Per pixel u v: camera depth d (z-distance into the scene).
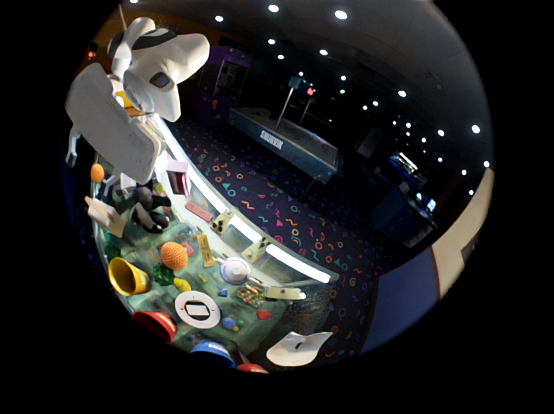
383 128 5.804
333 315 0.430
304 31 1.827
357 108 9.335
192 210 0.333
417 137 3.585
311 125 5.128
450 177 1.742
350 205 2.183
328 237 1.406
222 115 2.927
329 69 3.806
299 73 7.256
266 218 1.408
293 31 1.987
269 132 1.669
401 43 0.626
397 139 5.442
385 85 2.231
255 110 2.380
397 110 3.132
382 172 4.655
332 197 2.223
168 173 0.300
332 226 1.598
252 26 2.148
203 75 2.368
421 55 0.482
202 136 2.321
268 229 1.286
